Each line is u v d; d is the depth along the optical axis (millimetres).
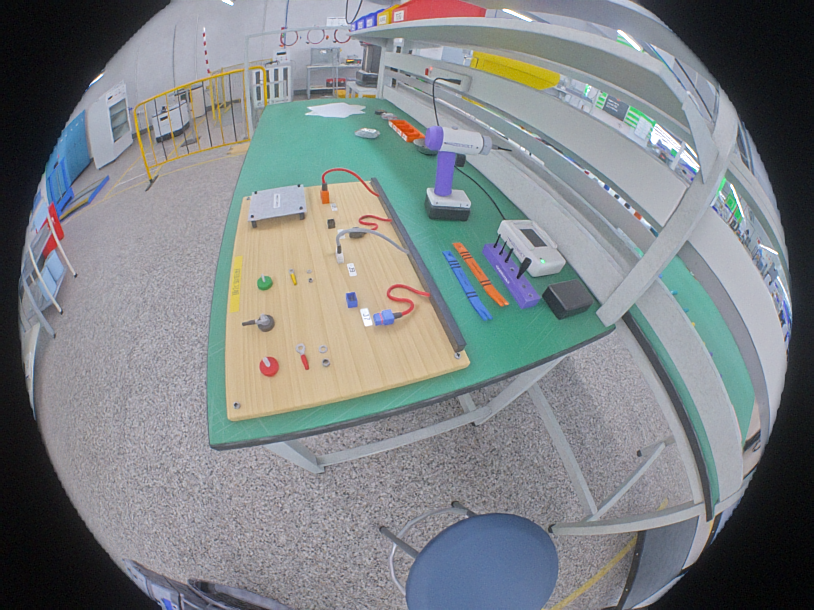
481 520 445
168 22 1554
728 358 473
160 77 2742
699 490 276
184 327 1172
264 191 548
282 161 733
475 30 336
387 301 431
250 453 899
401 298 428
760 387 173
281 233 500
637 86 209
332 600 593
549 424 946
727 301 277
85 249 1368
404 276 468
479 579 356
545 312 485
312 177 678
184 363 1060
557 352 434
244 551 648
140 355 1018
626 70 166
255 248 467
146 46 1725
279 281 427
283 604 513
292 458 556
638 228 375
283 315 389
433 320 420
